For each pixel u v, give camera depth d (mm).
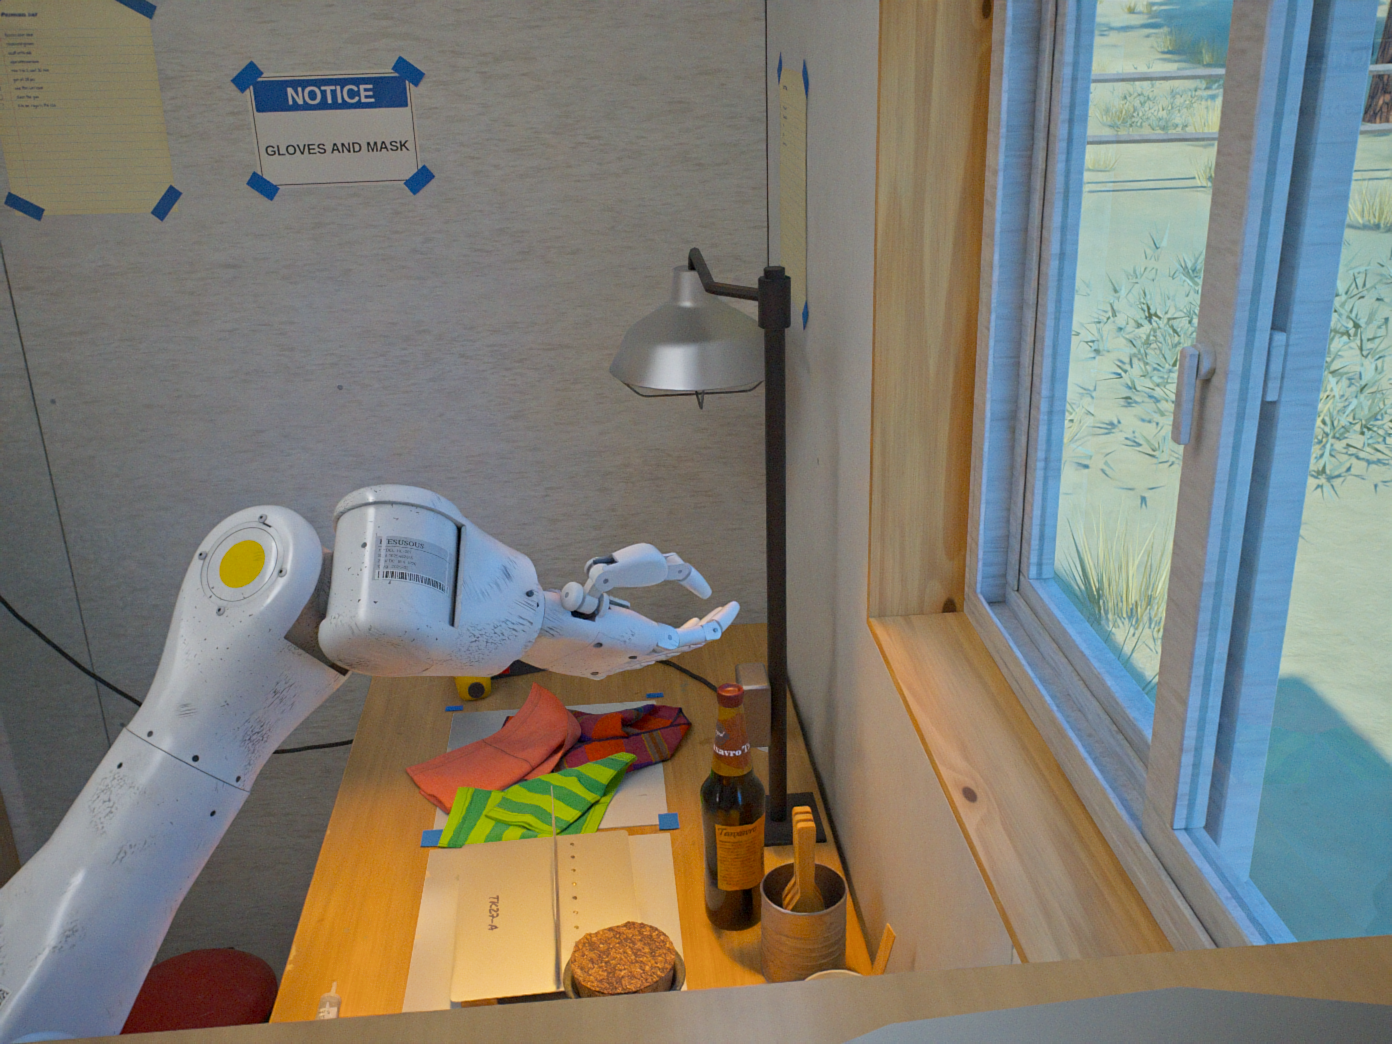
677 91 1847
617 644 855
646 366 1623
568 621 835
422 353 1952
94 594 2048
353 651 762
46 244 1854
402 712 1879
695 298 1643
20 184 1822
